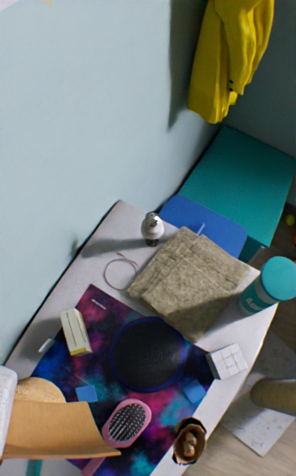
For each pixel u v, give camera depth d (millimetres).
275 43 781
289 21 695
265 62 878
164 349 485
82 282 578
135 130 574
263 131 1212
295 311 1316
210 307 535
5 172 311
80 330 479
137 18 341
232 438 1053
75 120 383
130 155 617
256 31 490
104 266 593
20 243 413
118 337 515
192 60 617
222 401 468
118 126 504
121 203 660
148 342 486
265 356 1215
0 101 240
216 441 1052
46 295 574
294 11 668
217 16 422
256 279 441
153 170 802
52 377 491
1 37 193
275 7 684
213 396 474
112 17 298
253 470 966
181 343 512
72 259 612
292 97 948
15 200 356
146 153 693
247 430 1056
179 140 874
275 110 1064
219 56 507
